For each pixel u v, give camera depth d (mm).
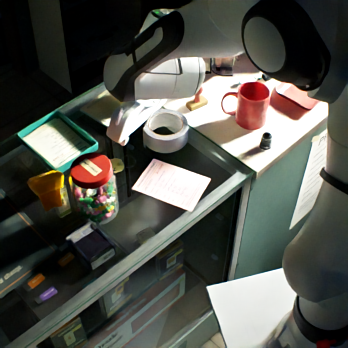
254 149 1328
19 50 2855
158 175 1269
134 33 3028
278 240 1775
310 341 902
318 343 875
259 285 1103
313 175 1655
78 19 3031
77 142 1333
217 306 1071
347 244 686
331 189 690
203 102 1418
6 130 2700
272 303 1074
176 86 964
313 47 581
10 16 2685
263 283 1106
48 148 1319
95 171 1091
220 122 1391
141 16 2920
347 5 602
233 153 1319
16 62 2954
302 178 1594
